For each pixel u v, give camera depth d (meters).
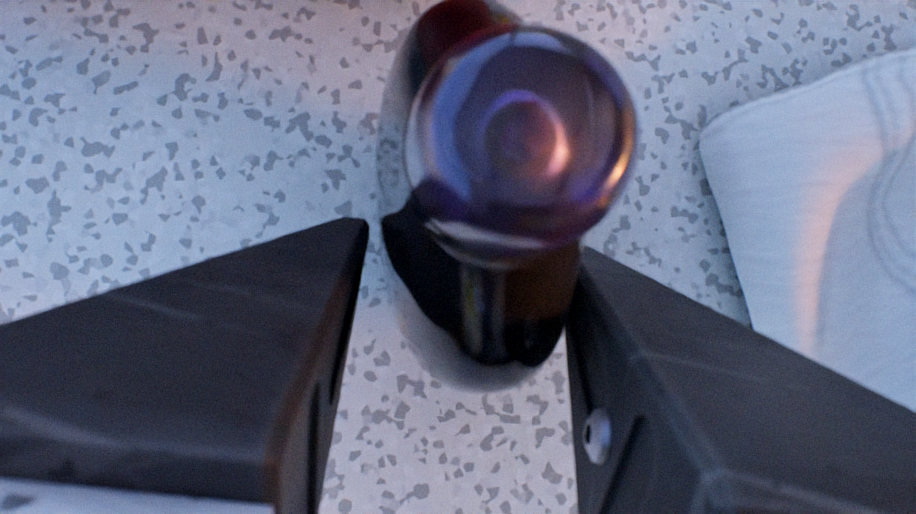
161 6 0.129
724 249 0.136
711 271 0.135
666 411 0.056
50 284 0.123
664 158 0.136
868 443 0.053
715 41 0.139
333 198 0.129
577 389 0.084
